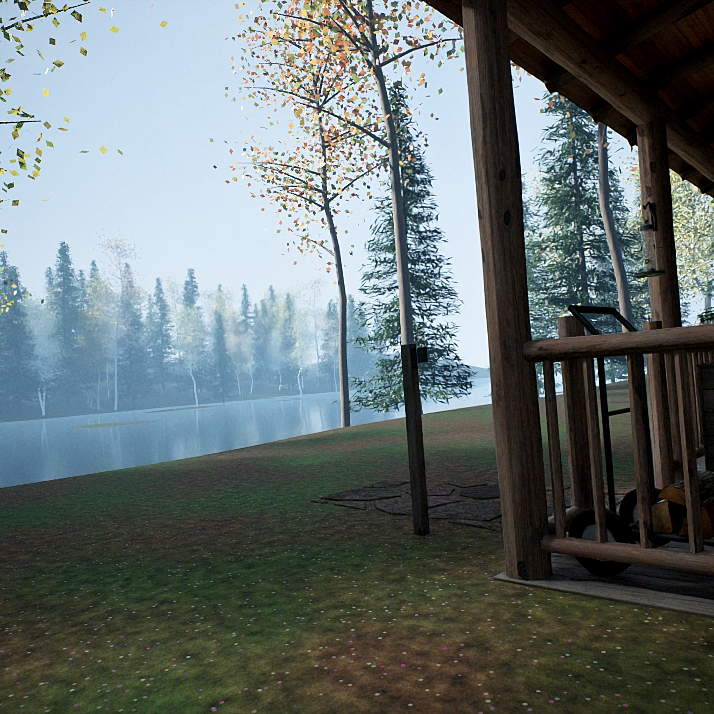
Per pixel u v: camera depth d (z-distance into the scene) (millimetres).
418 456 3238
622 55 3785
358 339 18344
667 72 3991
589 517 2423
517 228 2450
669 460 3784
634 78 3638
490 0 2465
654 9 3402
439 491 4332
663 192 4027
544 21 2828
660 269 4024
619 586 2275
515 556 2428
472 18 2488
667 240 4016
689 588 2208
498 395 2460
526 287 2475
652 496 2683
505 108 2456
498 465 2487
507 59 2486
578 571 2470
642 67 3971
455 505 3848
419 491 3229
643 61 3903
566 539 2360
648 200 4063
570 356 2324
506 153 2447
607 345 2219
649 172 4055
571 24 2989
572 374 2899
